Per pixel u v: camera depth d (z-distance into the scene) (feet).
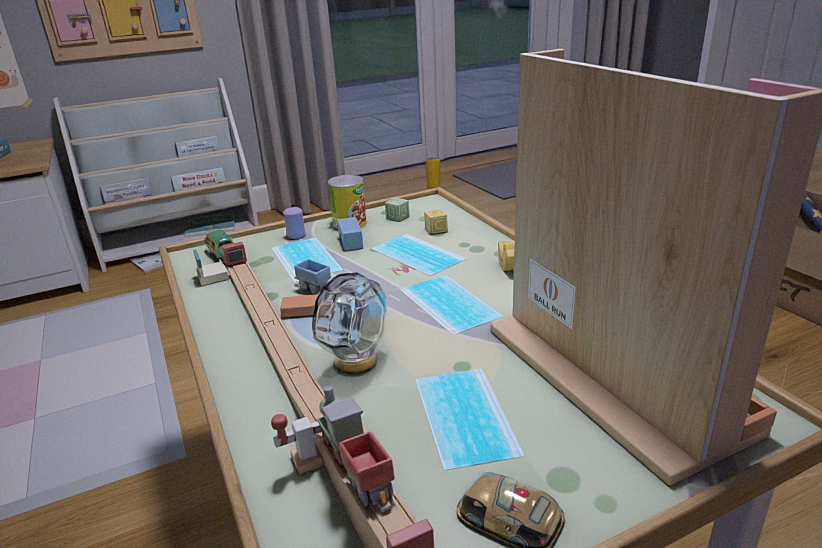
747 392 2.140
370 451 2.053
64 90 7.700
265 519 2.131
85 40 7.500
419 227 4.359
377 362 2.927
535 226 2.755
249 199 8.312
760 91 1.843
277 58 8.259
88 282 7.505
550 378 2.702
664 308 2.159
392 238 4.212
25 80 7.481
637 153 2.095
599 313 2.495
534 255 2.820
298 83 8.692
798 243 5.849
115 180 7.693
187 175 8.002
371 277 3.711
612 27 10.246
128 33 7.668
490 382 2.747
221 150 8.159
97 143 7.676
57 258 7.001
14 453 4.848
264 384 2.817
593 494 2.156
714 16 8.807
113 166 7.847
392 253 3.984
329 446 2.276
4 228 6.645
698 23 11.826
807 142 1.720
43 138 7.807
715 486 2.111
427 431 2.484
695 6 11.625
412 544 1.693
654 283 2.173
